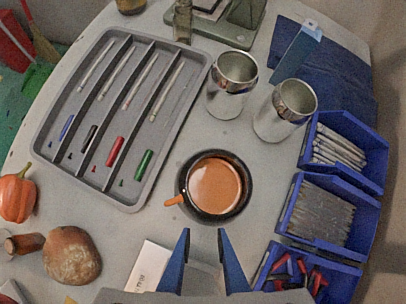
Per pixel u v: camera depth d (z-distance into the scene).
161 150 0.333
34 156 0.295
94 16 0.867
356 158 0.331
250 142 0.350
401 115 0.305
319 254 0.318
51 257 0.239
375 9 0.336
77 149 0.328
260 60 0.385
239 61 0.285
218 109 0.315
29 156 0.323
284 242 0.320
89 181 0.316
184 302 0.061
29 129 0.333
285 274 0.296
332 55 0.402
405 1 0.244
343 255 0.247
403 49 0.304
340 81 0.352
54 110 0.321
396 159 0.298
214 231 0.319
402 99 0.306
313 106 0.263
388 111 0.353
